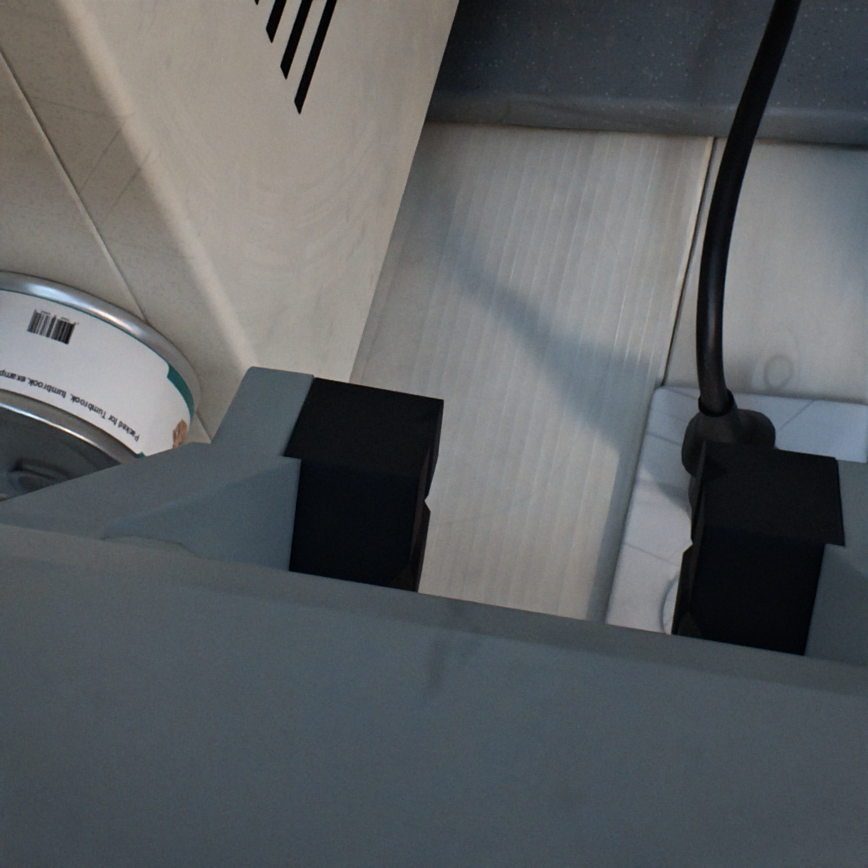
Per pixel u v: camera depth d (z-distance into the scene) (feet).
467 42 2.791
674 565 2.399
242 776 0.363
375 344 2.663
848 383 2.498
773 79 2.318
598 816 0.364
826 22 2.685
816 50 2.666
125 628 0.399
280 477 0.531
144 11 1.817
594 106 2.704
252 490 0.523
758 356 2.542
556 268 2.663
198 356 2.114
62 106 1.817
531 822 0.361
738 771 0.380
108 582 0.412
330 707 0.383
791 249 2.608
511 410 2.573
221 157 1.995
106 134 1.836
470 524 2.506
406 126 2.481
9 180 1.932
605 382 2.565
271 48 2.084
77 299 2.056
